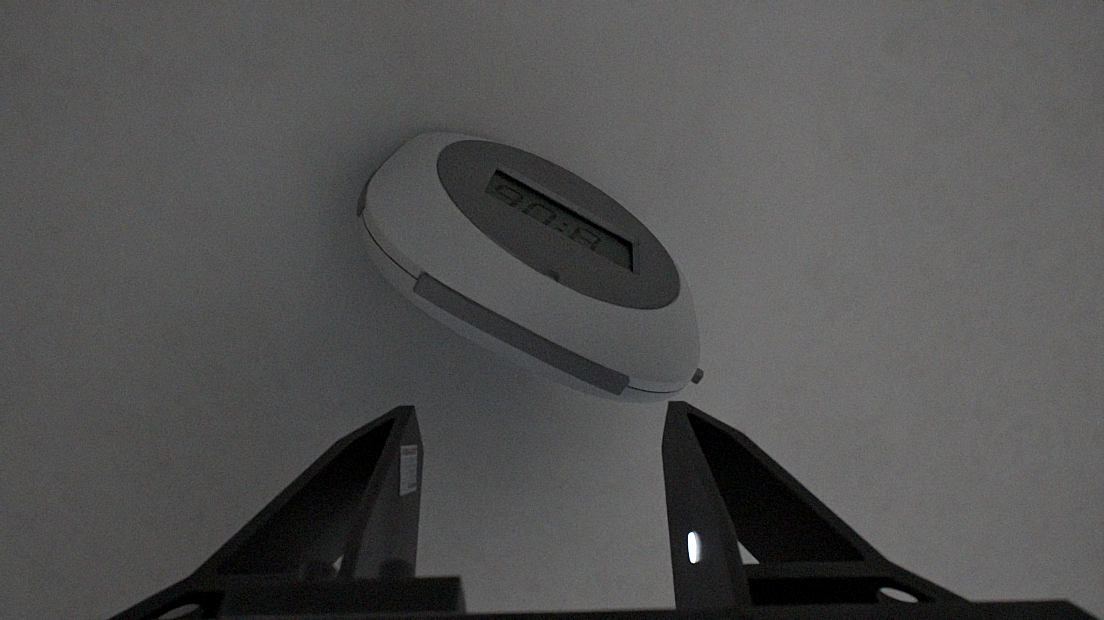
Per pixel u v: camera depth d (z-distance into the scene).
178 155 0.208
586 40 0.204
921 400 0.242
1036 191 0.222
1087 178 0.222
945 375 0.239
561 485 0.245
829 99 0.211
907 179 0.219
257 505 0.242
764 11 0.203
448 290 0.134
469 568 0.253
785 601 0.104
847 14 0.204
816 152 0.216
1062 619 0.063
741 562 0.090
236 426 0.234
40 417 0.230
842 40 0.207
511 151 0.188
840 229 0.223
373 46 0.202
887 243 0.225
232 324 0.223
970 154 0.218
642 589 0.259
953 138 0.216
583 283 0.146
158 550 0.246
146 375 0.227
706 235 0.222
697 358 0.163
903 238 0.225
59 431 0.231
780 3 0.203
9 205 0.210
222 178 0.210
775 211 0.220
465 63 0.204
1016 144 0.218
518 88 0.207
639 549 0.254
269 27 0.199
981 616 0.063
